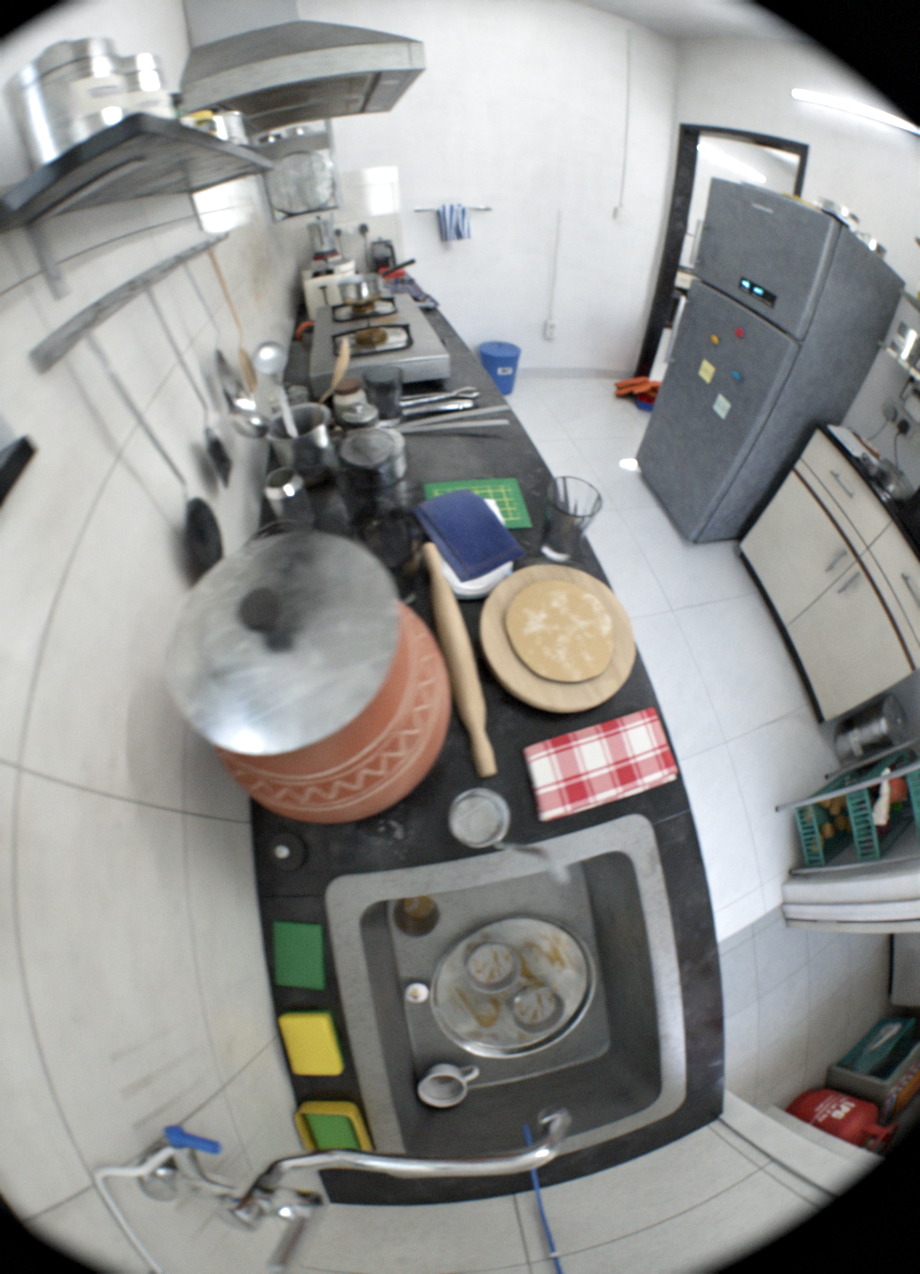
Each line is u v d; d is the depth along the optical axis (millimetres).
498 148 1086
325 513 736
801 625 1207
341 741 269
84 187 108
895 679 712
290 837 455
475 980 484
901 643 683
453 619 555
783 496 1183
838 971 582
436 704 338
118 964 176
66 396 222
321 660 250
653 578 1589
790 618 1271
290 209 894
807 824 870
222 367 528
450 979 498
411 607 619
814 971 639
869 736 883
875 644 809
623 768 455
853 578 869
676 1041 262
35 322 165
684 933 347
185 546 440
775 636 1386
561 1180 155
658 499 1825
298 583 281
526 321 2104
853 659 924
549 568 591
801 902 758
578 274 1786
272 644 258
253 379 676
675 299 3074
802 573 1164
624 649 516
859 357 630
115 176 116
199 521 437
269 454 856
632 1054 320
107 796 238
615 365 2393
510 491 724
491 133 1002
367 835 462
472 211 1448
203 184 328
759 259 620
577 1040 408
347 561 290
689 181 998
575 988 463
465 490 721
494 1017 454
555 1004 449
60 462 226
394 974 491
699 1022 270
